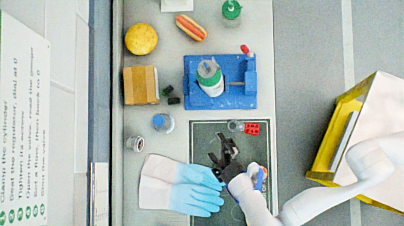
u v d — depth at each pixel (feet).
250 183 4.688
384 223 8.594
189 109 5.987
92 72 5.159
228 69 6.006
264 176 4.844
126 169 5.991
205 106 5.977
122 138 6.006
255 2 6.104
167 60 6.097
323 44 8.973
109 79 5.852
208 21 6.115
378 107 6.196
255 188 4.669
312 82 8.916
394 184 6.090
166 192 5.881
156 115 5.449
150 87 5.809
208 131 5.976
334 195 4.206
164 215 5.907
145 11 6.177
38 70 3.700
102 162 5.474
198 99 5.676
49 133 3.950
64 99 4.311
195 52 6.086
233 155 4.831
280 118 8.885
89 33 5.083
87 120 4.952
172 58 6.095
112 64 6.011
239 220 5.847
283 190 8.753
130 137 5.918
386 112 6.184
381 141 4.316
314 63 8.948
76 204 4.578
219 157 5.936
